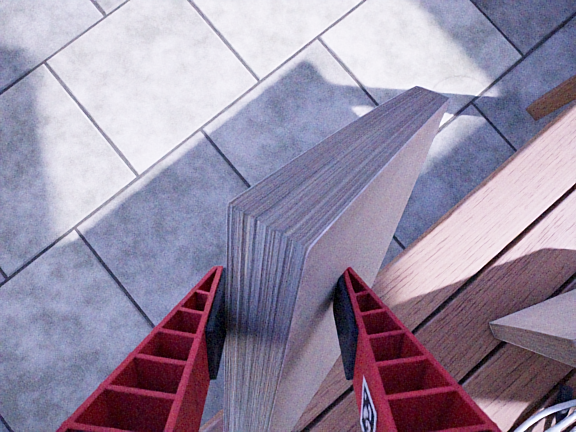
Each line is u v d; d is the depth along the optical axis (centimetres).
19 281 106.7
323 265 9.5
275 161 112.4
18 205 109.0
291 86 115.1
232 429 16.8
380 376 8.7
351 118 114.5
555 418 35.3
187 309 10.4
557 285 36.6
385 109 13.3
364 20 118.1
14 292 106.3
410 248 36.9
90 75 113.8
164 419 7.9
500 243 36.9
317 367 18.3
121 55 114.7
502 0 120.2
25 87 112.8
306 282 8.8
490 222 37.1
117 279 108.0
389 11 118.7
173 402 7.5
